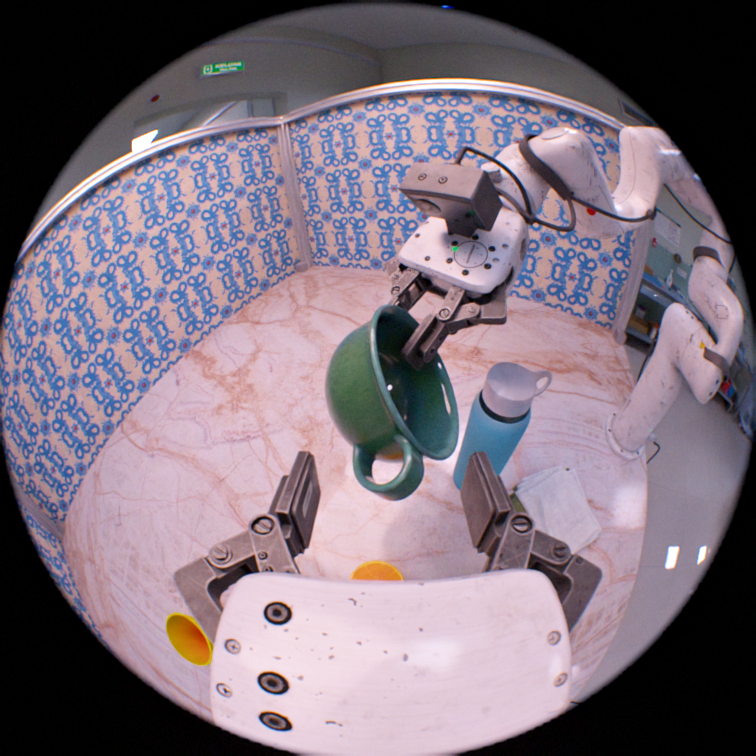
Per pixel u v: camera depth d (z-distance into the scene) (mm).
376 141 615
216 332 808
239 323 825
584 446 396
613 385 484
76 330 336
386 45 926
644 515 253
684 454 932
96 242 305
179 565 290
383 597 55
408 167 650
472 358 594
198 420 533
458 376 559
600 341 604
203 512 374
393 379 246
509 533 78
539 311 723
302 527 97
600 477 343
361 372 152
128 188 313
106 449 470
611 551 239
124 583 213
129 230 397
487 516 92
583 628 157
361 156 676
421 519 360
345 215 878
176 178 445
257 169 688
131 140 349
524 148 163
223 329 814
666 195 718
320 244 1024
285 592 54
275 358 661
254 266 885
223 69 383
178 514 365
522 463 400
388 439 154
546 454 403
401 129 552
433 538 337
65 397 325
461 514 357
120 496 371
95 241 300
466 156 544
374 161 675
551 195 499
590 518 285
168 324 647
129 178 293
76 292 301
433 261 210
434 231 217
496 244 186
